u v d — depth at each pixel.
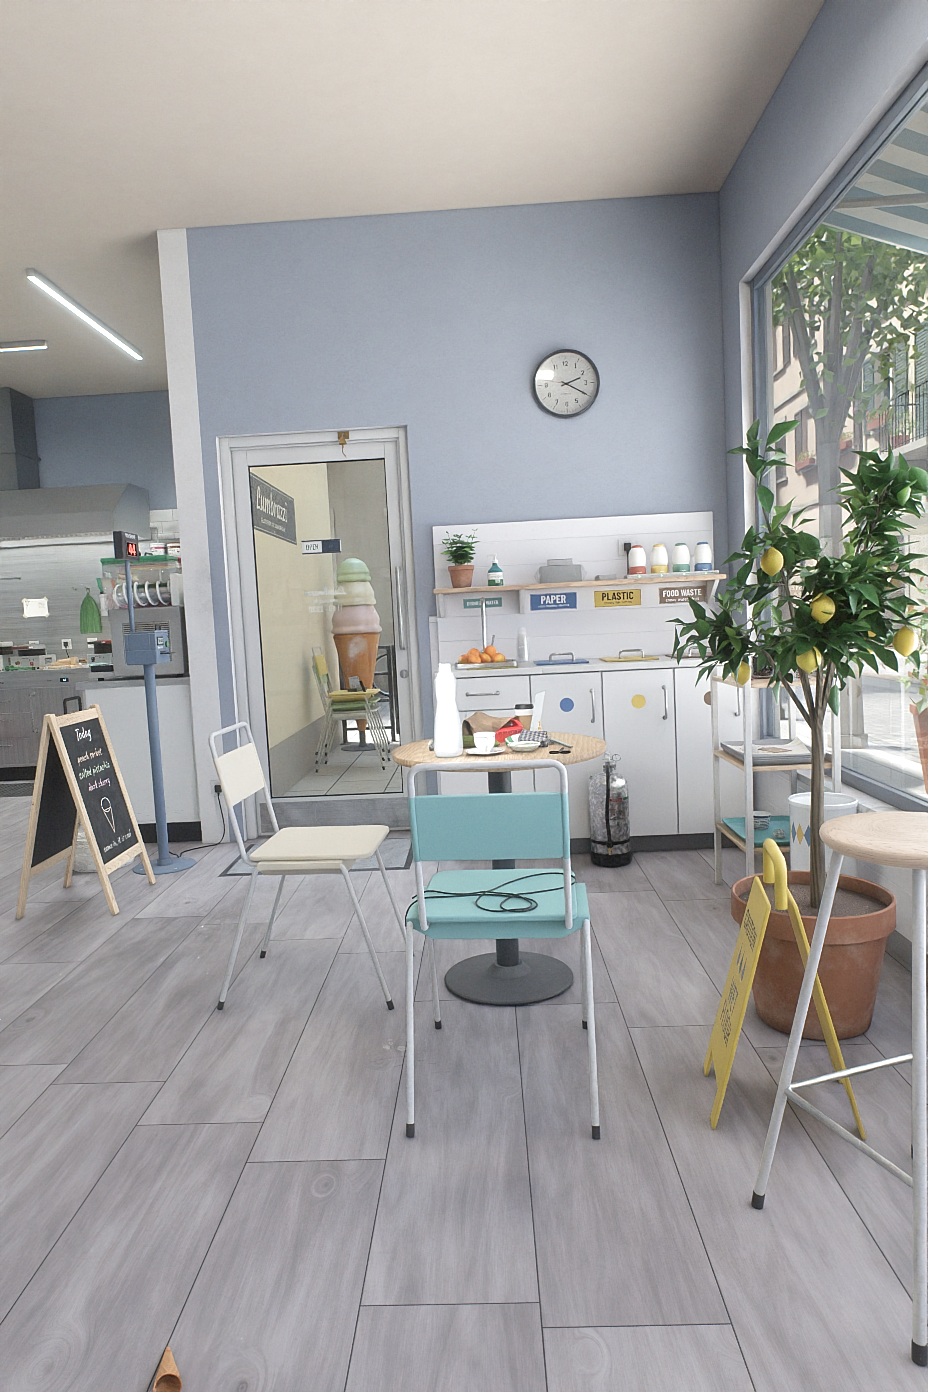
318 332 4.573
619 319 4.512
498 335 4.541
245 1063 2.360
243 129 3.674
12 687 7.172
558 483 4.595
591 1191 1.766
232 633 4.781
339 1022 2.576
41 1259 1.647
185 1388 1.350
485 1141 1.954
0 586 7.779
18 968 3.122
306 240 4.535
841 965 2.262
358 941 3.225
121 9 2.923
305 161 3.955
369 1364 1.378
